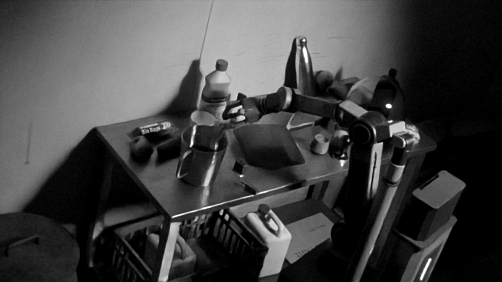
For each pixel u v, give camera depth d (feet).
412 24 12.923
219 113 10.935
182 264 10.983
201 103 10.826
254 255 11.374
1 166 10.011
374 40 12.622
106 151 10.499
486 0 13.674
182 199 9.732
